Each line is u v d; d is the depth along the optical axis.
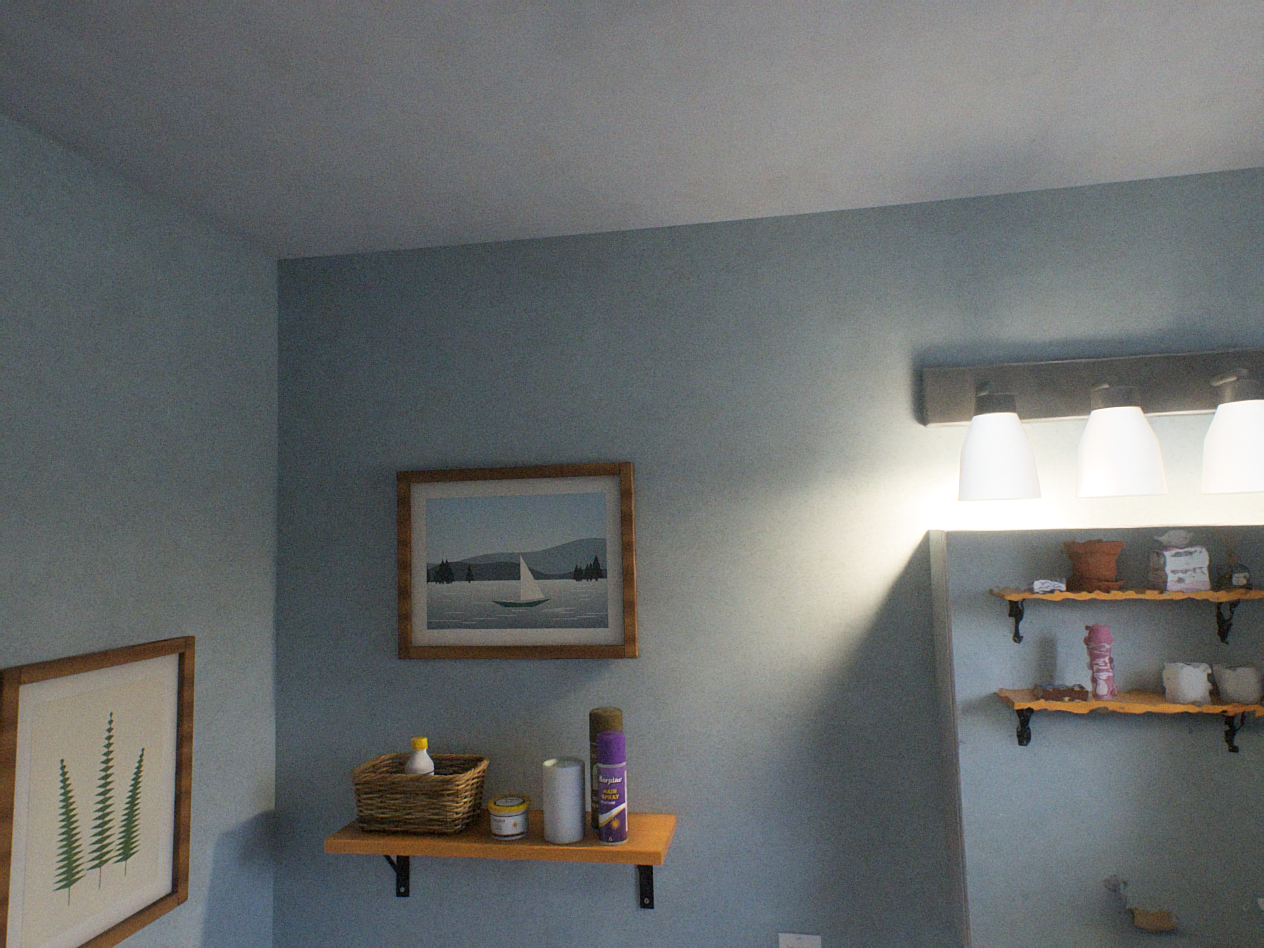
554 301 1.548
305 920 1.559
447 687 1.539
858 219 1.460
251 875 1.514
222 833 1.442
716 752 1.447
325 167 1.252
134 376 1.283
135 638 1.266
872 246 1.453
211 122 1.116
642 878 1.417
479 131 1.151
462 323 1.577
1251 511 1.327
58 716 1.114
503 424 1.551
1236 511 1.330
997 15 0.928
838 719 1.415
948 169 1.316
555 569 1.499
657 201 1.405
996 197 1.422
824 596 1.431
